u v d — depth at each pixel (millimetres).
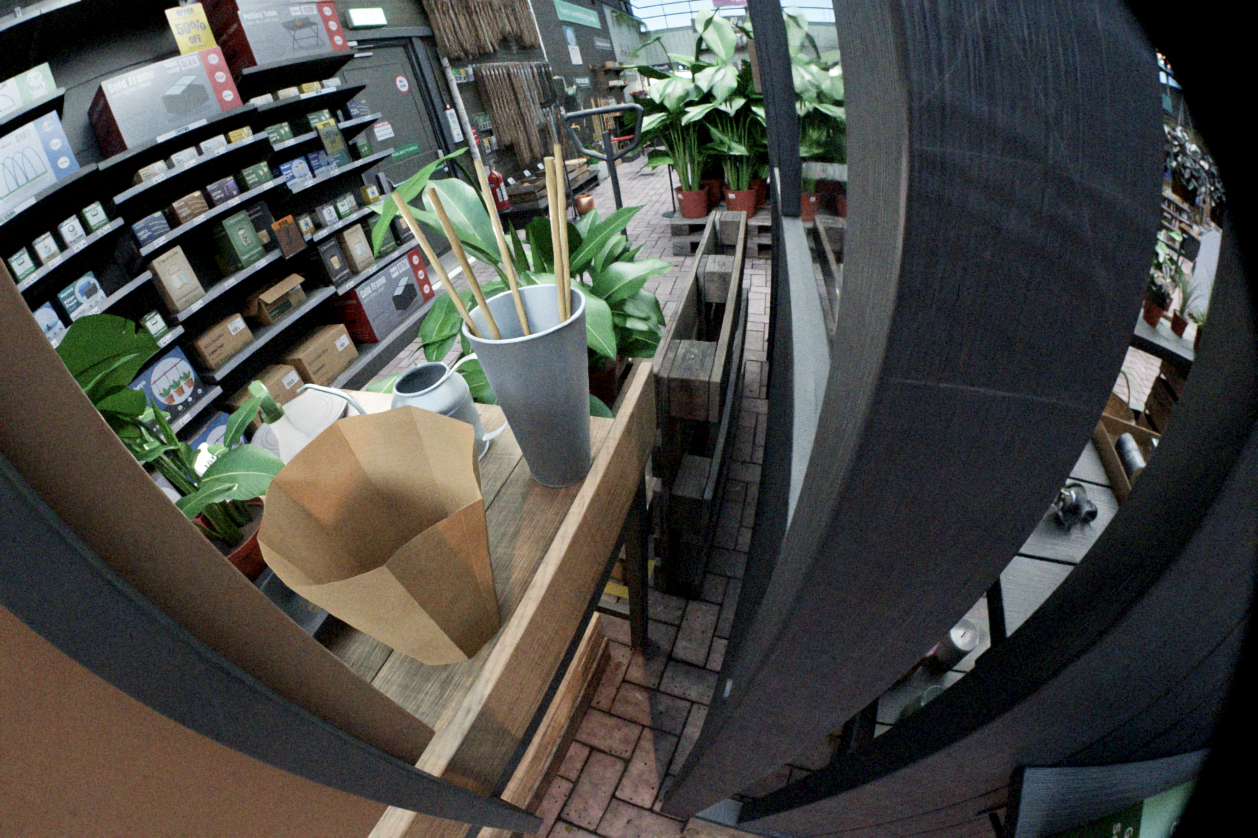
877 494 93
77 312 1465
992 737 128
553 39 5047
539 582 426
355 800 204
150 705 93
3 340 70
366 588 327
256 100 1908
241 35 1640
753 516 1402
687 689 1070
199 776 126
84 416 93
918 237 54
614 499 564
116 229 1569
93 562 84
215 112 1697
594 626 1016
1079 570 88
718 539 1386
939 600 99
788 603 148
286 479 466
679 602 1271
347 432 491
